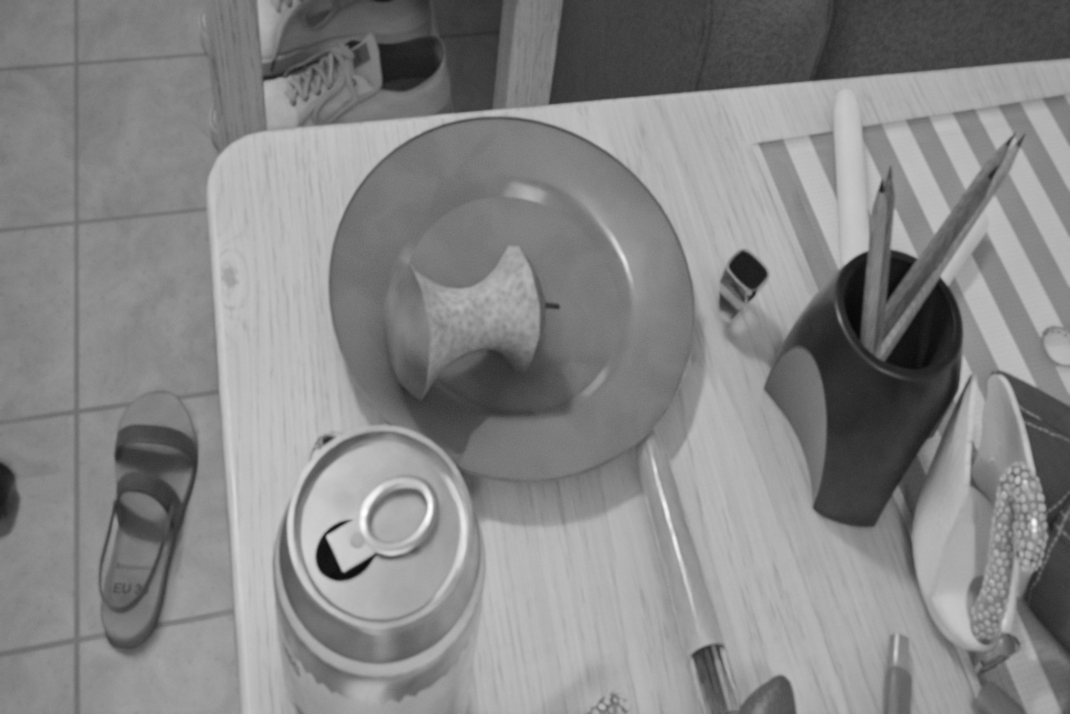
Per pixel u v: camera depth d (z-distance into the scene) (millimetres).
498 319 499
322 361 524
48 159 1514
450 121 604
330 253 553
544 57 947
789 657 485
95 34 1630
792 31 955
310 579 344
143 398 1344
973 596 484
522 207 576
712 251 585
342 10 1310
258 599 466
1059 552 512
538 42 935
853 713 477
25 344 1378
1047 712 486
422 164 570
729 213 599
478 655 467
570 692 465
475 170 576
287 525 355
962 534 493
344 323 518
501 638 472
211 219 555
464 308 494
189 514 1302
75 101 1567
